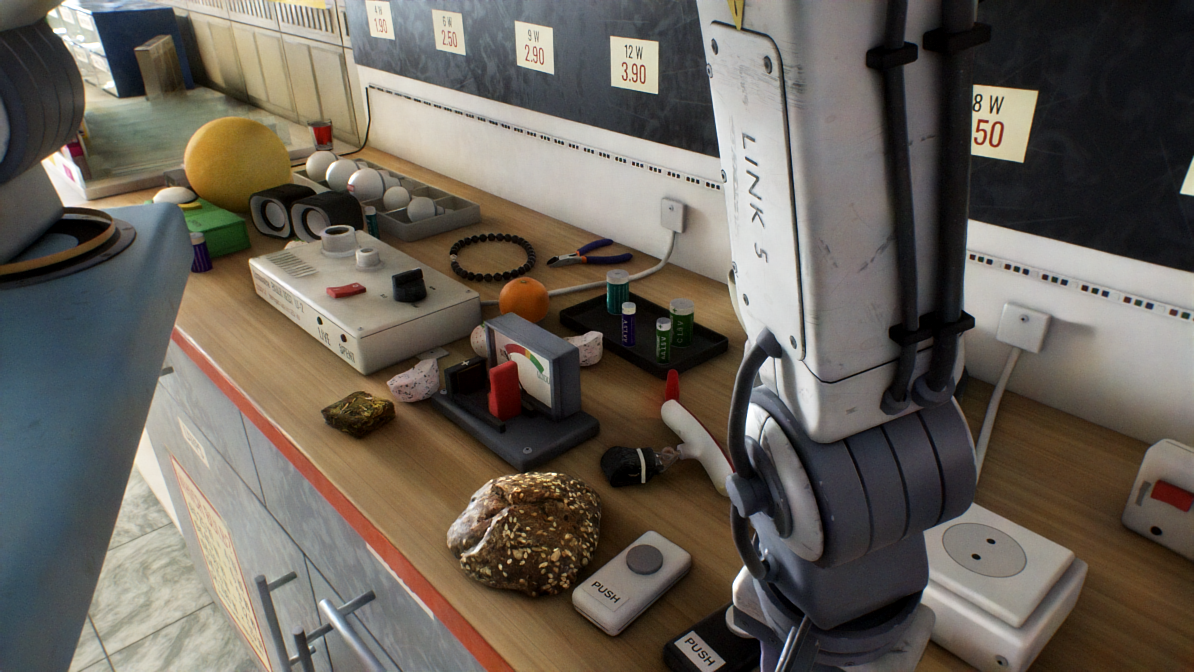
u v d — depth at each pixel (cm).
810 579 30.1
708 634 50.7
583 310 94.4
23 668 25.5
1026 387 77.0
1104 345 70.5
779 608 32.5
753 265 24.6
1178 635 52.7
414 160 151.5
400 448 71.7
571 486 61.1
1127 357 69.4
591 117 109.6
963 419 26.4
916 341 22.3
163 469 153.4
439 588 57.0
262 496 95.9
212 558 144.2
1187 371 66.5
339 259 97.9
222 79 218.1
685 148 98.5
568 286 102.0
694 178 99.2
